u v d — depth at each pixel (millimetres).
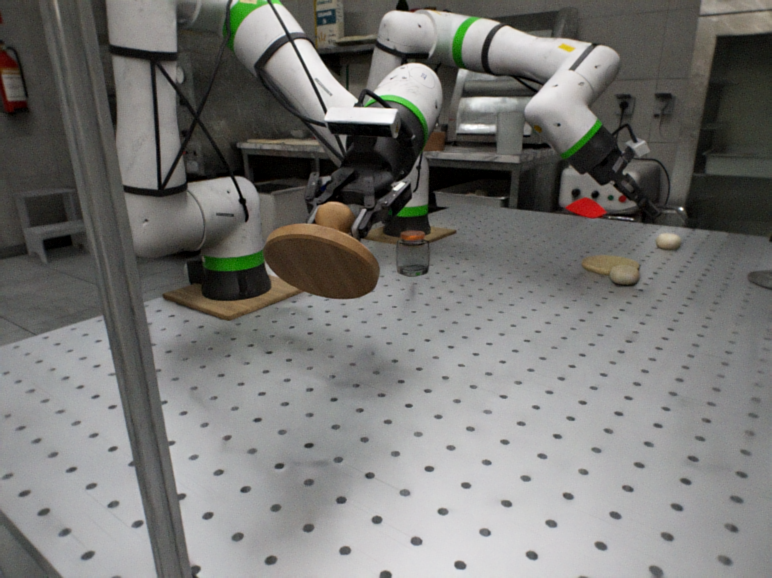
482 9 3033
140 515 577
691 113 1959
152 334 1030
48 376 876
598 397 791
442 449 678
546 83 1149
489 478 625
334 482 622
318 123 876
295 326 1057
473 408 767
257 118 3575
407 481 622
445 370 876
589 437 698
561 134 1119
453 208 2185
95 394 820
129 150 919
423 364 897
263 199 3205
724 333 997
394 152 692
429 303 1167
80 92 305
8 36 3938
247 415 758
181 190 986
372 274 571
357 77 3557
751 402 772
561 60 1160
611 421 731
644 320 1061
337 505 587
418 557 518
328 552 526
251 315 1115
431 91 779
